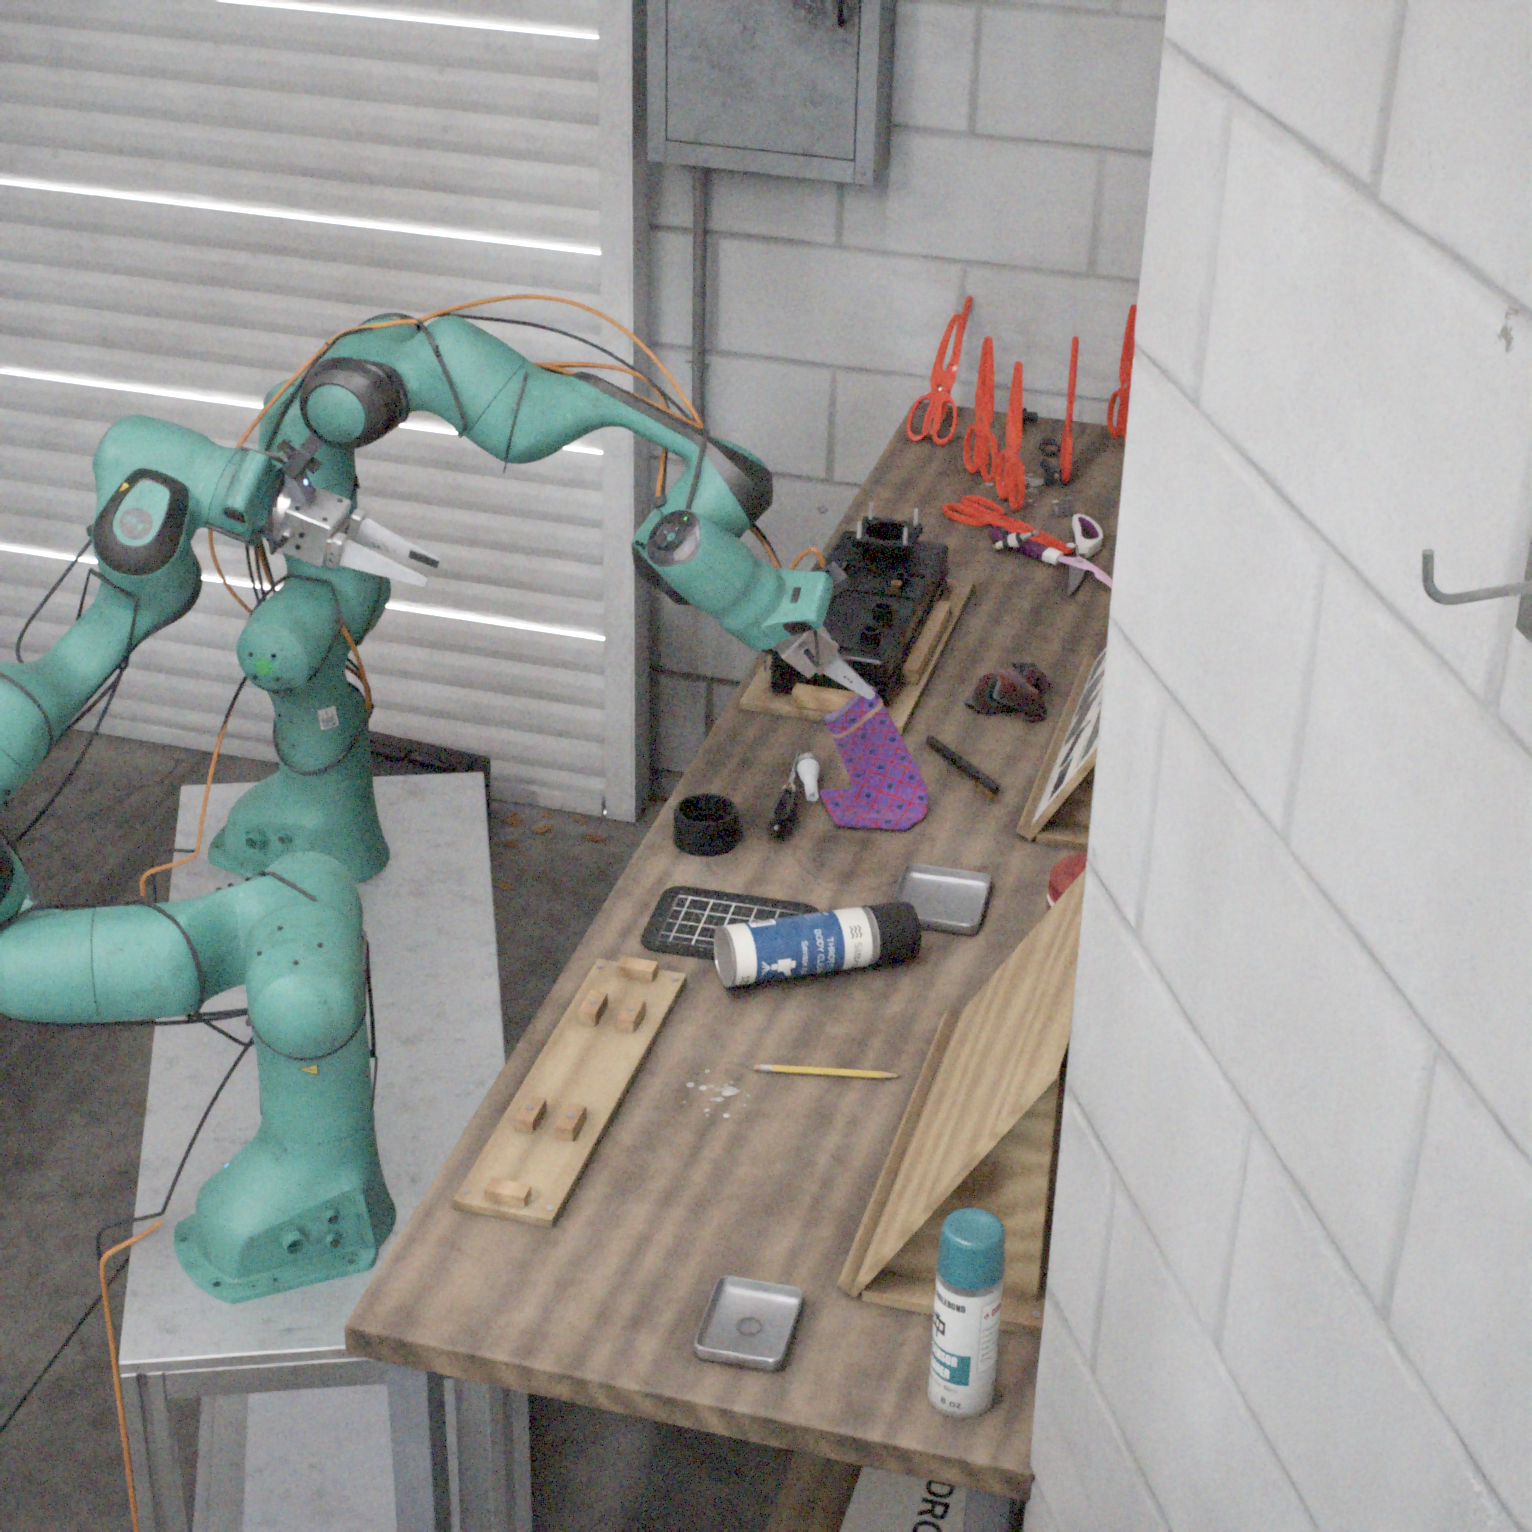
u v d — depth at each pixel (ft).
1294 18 5.052
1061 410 14.441
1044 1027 8.072
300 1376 8.810
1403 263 4.735
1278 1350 5.803
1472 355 4.530
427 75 14.328
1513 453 4.430
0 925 8.590
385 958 10.647
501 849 15.835
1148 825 6.252
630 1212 8.592
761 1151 8.869
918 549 12.118
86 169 15.139
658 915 10.023
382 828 11.469
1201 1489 6.354
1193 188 5.596
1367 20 4.769
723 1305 8.220
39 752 8.854
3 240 15.469
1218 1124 6.009
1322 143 4.992
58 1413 11.832
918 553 12.083
